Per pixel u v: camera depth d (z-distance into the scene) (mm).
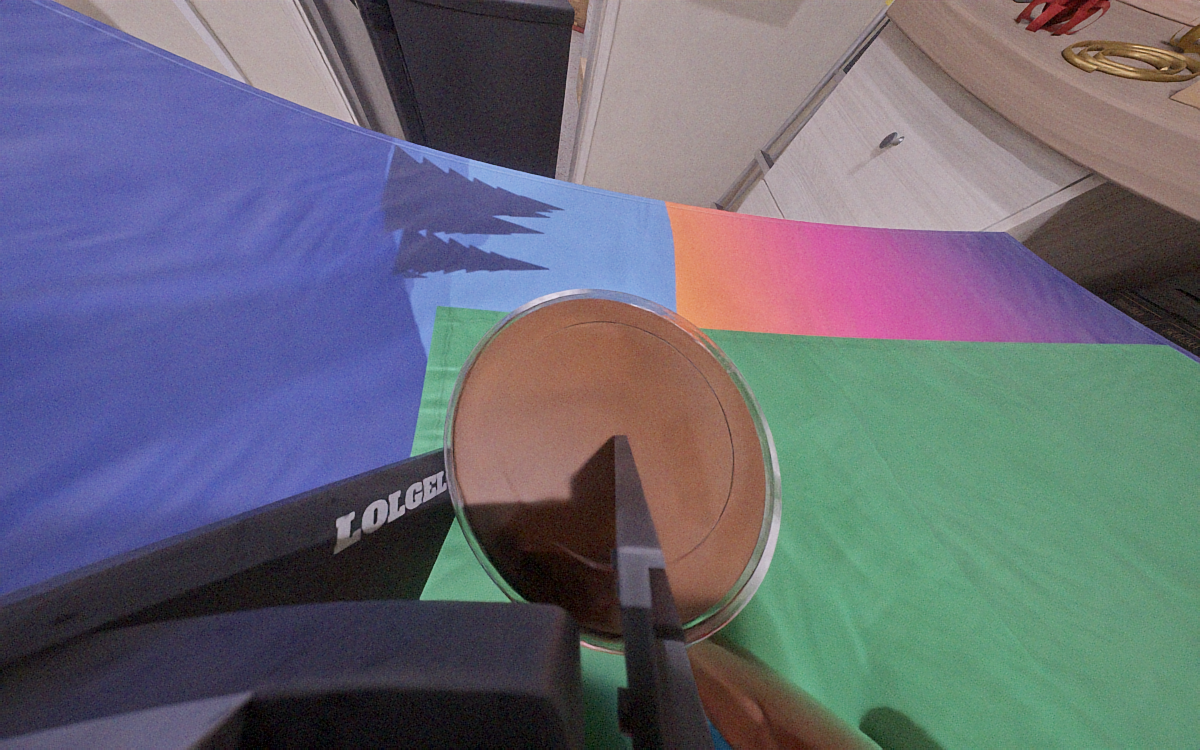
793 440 225
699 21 1108
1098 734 185
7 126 194
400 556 69
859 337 300
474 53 912
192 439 146
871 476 226
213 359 162
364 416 164
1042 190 504
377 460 156
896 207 625
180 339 163
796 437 227
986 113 557
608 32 1086
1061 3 562
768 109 1348
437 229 237
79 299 164
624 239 289
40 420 143
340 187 231
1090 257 620
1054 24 579
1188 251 645
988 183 541
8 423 141
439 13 830
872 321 315
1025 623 202
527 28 943
